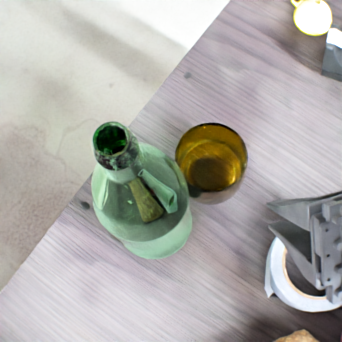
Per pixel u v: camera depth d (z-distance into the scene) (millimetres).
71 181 1336
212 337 604
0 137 1379
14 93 1411
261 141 665
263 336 600
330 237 371
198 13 1446
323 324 600
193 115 679
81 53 1432
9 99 1407
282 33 704
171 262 630
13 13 1482
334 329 597
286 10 714
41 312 621
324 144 659
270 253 595
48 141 1368
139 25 1445
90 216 651
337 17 707
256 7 717
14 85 1418
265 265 623
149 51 1422
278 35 704
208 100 683
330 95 677
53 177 1341
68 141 1365
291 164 655
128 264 632
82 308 620
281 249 583
